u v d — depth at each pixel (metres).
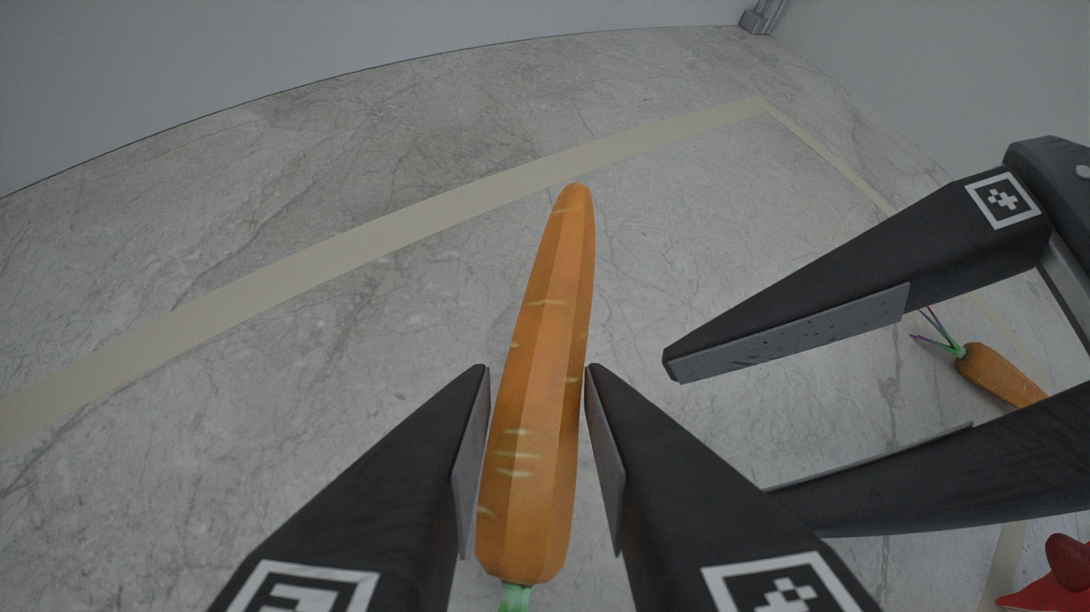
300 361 0.203
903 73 0.559
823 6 0.597
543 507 0.134
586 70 0.424
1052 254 0.107
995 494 0.083
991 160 0.516
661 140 0.381
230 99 0.284
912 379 0.297
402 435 0.105
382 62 0.353
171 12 0.213
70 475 0.141
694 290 0.290
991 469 0.086
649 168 0.353
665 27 0.555
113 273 0.197
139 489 0.150
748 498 0.079
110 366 0.172
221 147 0.265
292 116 0.297
